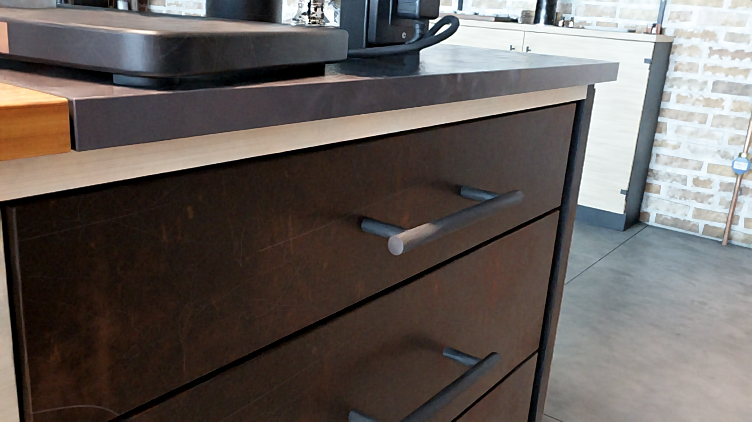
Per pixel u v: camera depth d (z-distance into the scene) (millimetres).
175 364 342
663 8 3125
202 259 340
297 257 399
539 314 760
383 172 451
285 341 412
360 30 579
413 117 465
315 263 414
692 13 3083
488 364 562
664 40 3023
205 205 334
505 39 3320
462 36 3455
